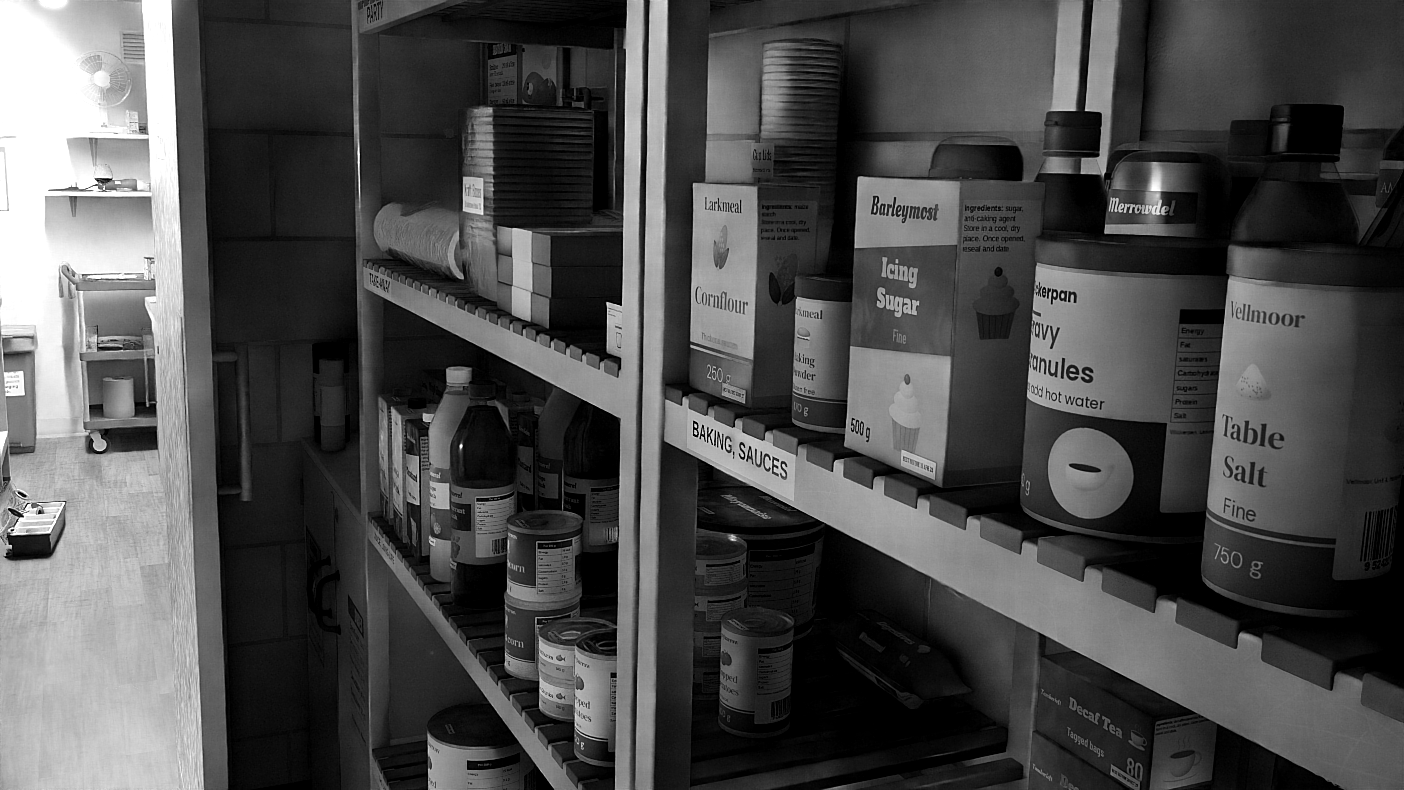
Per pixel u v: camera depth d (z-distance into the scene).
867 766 1.262
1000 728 1.354
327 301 2.908
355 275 2.924
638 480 1.051
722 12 1.815
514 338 1.337
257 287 2.842
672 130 0.965
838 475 0.771
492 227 1.446
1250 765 1.078
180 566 2.445
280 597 2.974
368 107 1.998
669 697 1.044
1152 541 0.603
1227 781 1.101
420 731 2.323
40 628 4.255
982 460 0.704
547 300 1.278
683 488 1.018
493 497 1.637
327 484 2.619
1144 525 0.601
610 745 1.245
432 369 2.976
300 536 2.970
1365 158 0.897
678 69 0.959
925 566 0.694
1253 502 0.514
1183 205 0.792
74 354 6.961
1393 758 0.447
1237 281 0.519
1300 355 0.496
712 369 0.945
